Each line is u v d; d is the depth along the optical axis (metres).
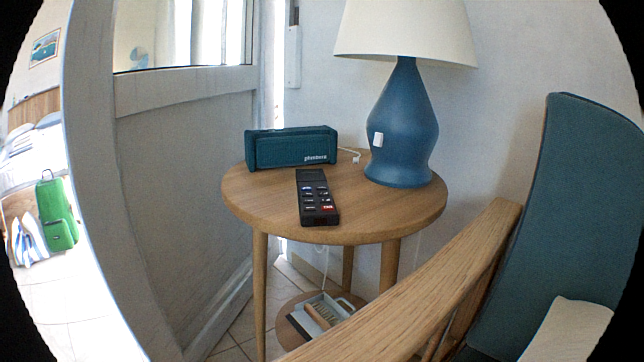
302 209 0.362
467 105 0.543
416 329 0.213
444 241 0.647
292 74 0.917
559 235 0.268
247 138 0.508
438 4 0.337
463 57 0.357
